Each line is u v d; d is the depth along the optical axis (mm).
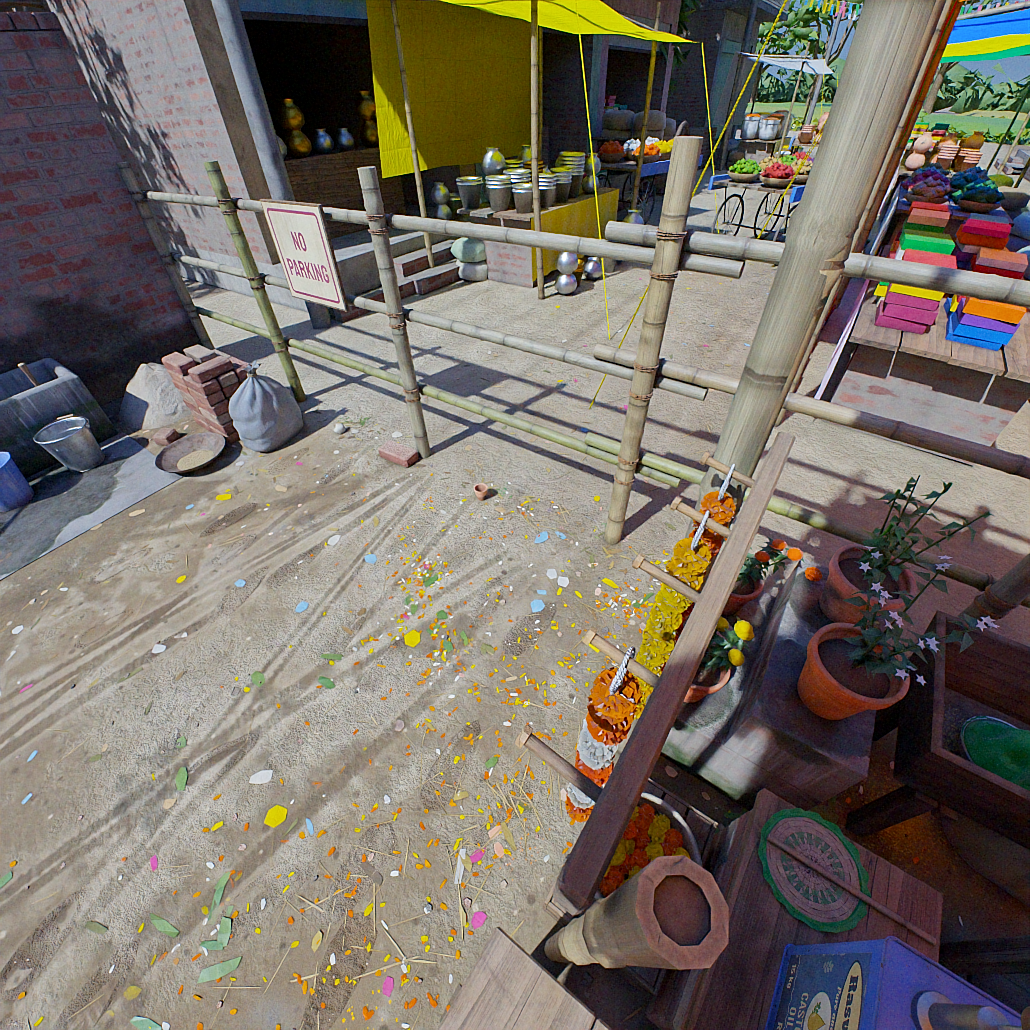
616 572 2055
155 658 1797
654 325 1433
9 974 1105
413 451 2663
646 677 342
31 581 2108
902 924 808
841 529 1540
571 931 443
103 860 1300
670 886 182
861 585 1159
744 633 1089
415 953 1148
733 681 1359
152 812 1395
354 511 2404
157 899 1233
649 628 599
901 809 1120
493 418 2253
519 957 568
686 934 170
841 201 367
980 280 990
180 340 3637
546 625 1865
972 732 1088
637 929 177
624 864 1041
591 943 305
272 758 1511
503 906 1216
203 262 3066
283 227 2249
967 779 920
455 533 2264
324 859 1304
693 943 168
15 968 1114
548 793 1417
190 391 2758
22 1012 1053
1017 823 923
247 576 2099
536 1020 525
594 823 245
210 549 2232
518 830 1348
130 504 2496
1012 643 1093
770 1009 742
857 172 352
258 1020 1056
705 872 181
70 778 1469
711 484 608
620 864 1024
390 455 2667
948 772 942
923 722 1020
